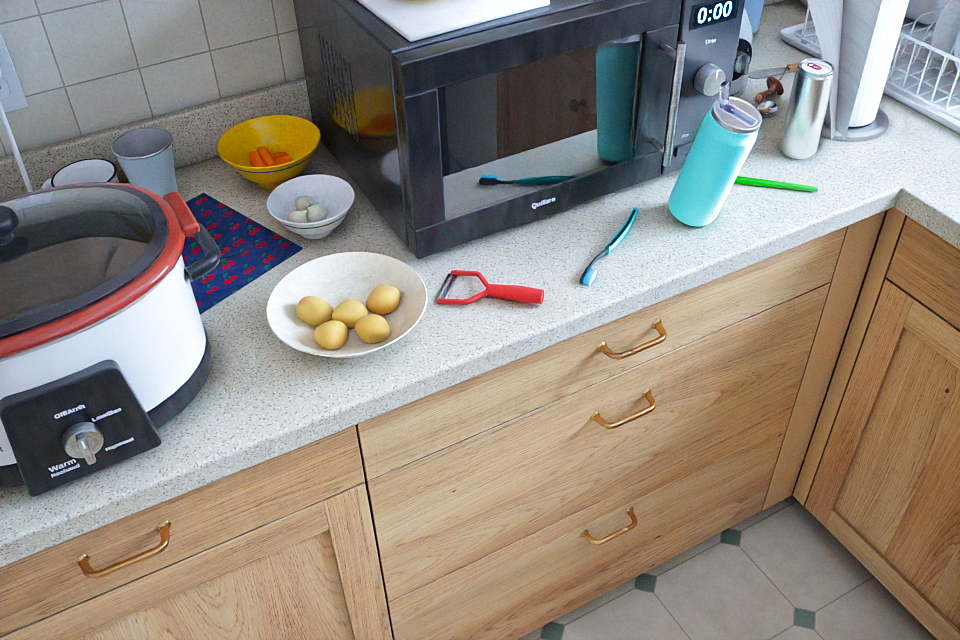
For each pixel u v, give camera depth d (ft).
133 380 3.089
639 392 4.565
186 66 4.465
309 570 4.143
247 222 4.325
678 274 3.964
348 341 3.630
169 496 3.240
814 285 4.791
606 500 5.055
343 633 4.596
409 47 3.478
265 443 3.320
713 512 5.843
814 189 4.389
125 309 2.926
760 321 4.735
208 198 4.487
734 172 3.943
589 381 4.295
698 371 4.725
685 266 4.001
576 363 4.160
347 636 4.631
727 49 4.165
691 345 4.545
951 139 4.757
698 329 4.491
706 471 5.448
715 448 5.330
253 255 4.129
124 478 3.183
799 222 4.228
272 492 3.669
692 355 4.605
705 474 5.466
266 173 4.334
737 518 6.089
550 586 5.339
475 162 3.868
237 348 3.672
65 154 4.372
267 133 4.668
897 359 5.030
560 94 3.875
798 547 6.375
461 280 3.964
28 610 3.389
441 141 3.716
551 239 4.171
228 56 4.540
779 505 6.650
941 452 4.966
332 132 4.525
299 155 4.631
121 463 3.234
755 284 4.504
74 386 2.901
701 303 4.370
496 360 3.686
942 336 4.657
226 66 4.565
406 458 3.962
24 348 2.735
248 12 4.457
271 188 4.540
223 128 4.700
